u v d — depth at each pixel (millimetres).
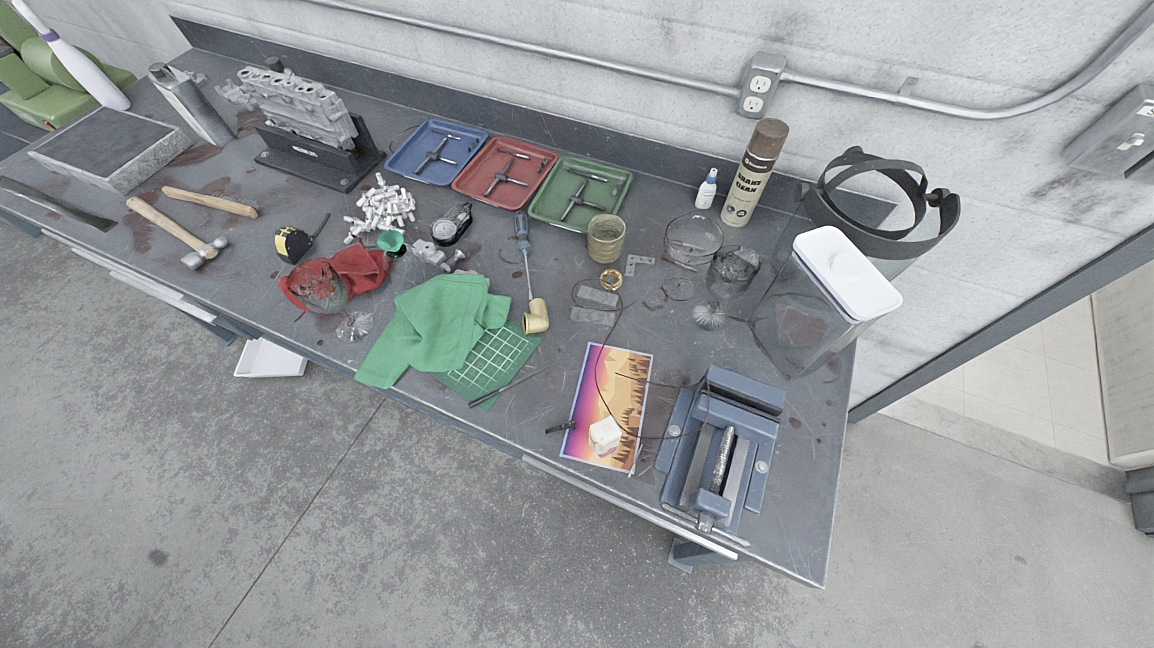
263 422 1690
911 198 758
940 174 822
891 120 784
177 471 1599
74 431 1687
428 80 1167
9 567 1447
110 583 1417
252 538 1477
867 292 597
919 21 662
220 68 1392
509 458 1598
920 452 1578
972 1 622
